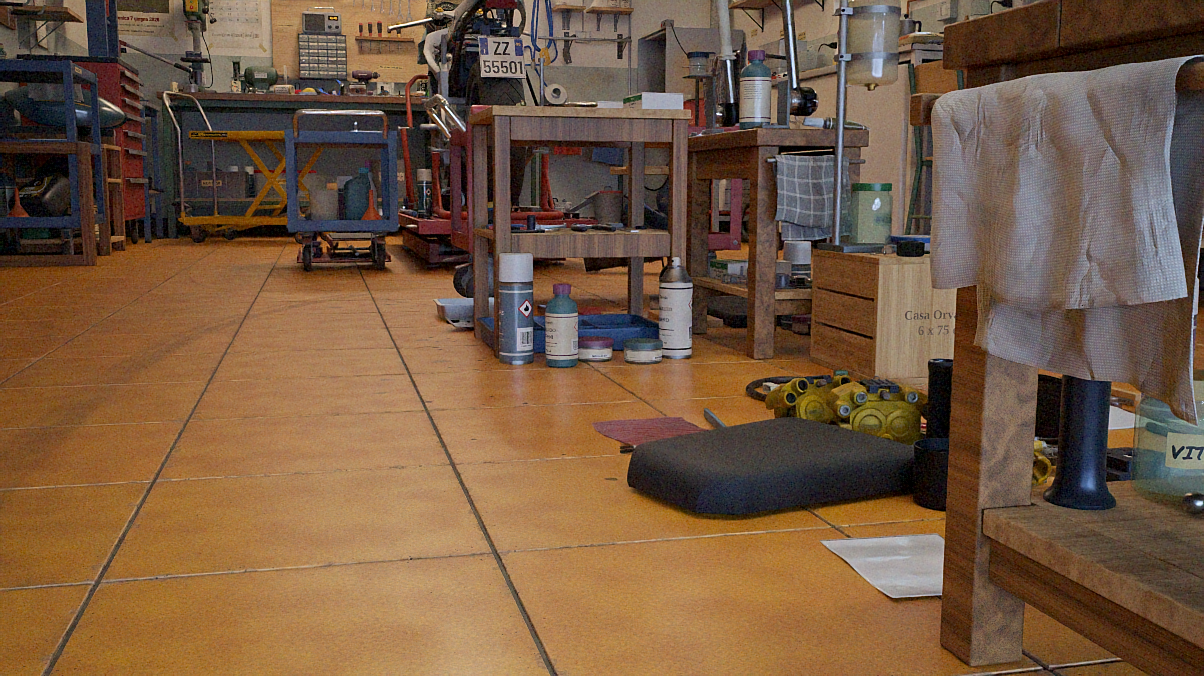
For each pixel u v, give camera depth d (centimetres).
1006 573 74.9
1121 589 62.9
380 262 436.7
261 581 94.2
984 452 75.7
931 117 69.4
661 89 829.8
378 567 97.8
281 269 445.4
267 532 107.6
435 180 471.7
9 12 531.6
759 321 216.0
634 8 821.1
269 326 264.9
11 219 455.9
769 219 213.7
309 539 105.5
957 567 78.9
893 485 120.0
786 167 208.9
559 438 148.2
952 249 67.8
